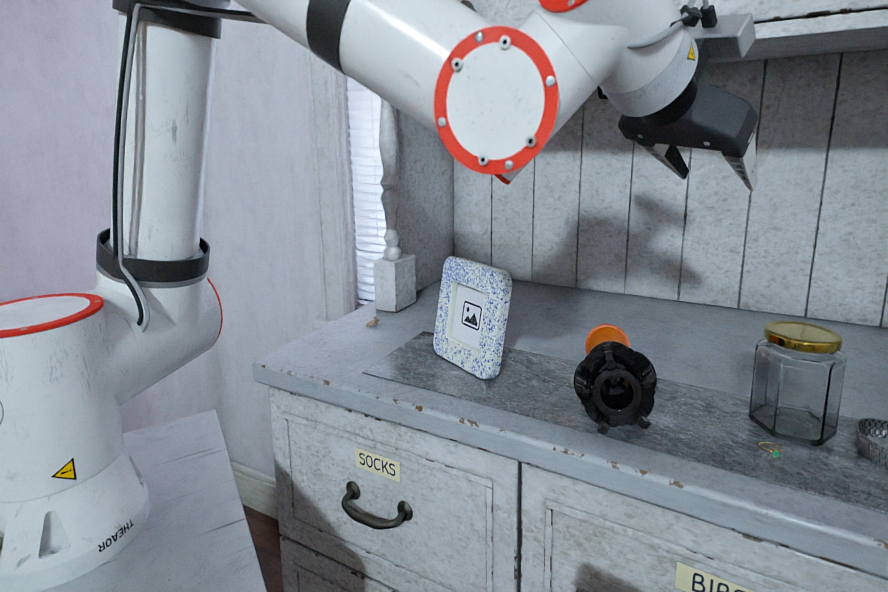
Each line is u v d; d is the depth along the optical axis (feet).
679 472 1.739
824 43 2.319
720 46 1.671
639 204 3.332
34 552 1.640
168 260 2.007
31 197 4.644
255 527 6.241
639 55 1.433
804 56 2.813
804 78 2.829
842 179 2.831
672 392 2.225
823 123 2.826
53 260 4.826
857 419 2.020
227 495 2.027
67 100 4.817
